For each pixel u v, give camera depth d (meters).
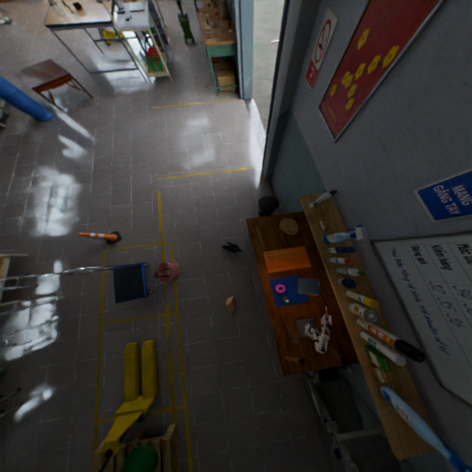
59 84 2.611
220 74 2.807
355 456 0.912
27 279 1.998
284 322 1.105
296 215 1.349
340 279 0.724
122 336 1.810
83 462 1.497
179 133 2.725
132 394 1.585
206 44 2.250
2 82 2.265
